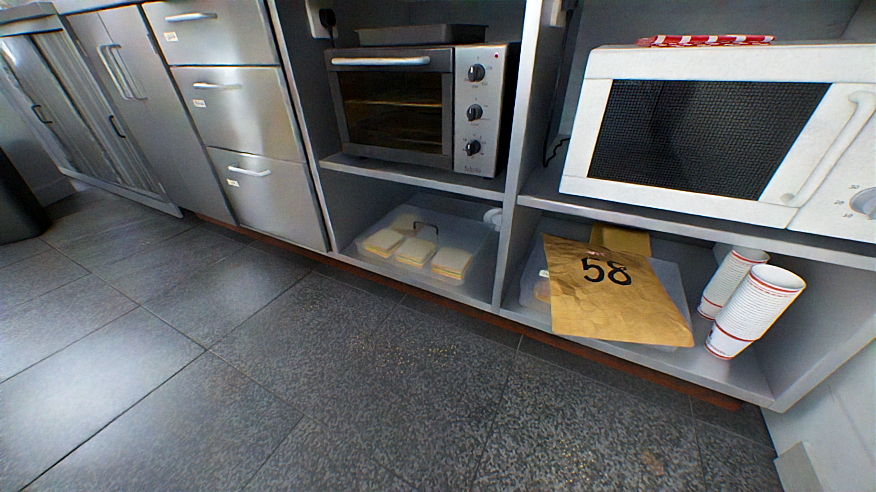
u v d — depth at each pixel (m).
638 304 0.690
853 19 0.649
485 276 0.919
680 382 0.719
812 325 0.548
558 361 0.813
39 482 0.617
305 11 0.729
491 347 0.856
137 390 0.779
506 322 0.894
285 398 0.749
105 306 1.042
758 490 0.572
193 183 1.245
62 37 1.183
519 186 0.638
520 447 0.644
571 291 0.733
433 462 0.625
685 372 0.645
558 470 0.608
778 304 0.552
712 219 0.531
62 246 1.378
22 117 1.814
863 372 0.500
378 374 0.796
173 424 0.705
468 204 1.329
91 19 0.989
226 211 1.232
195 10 0.753
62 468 0.637
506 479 0.598
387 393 0.752
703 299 0.749
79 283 1.151
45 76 1.404
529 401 0.725
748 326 0.596
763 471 0.596
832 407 0.534
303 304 1.022
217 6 0.713
